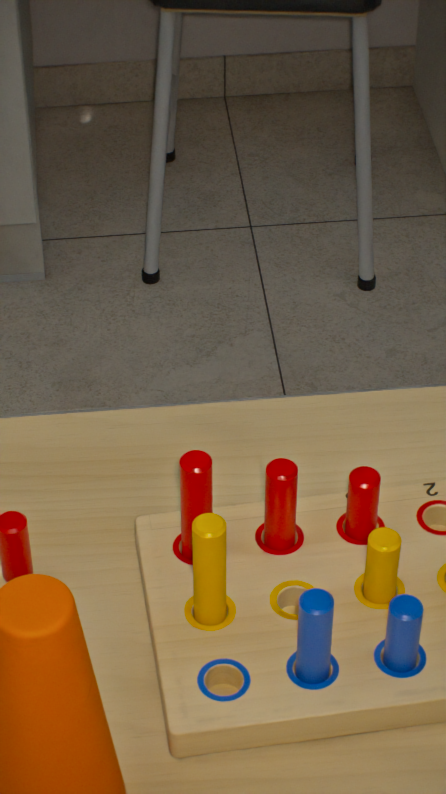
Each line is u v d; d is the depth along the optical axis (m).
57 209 2.547
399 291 2.389
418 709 0.896
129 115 2.754
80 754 0.806
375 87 2.816
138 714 0.918
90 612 0.975
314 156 2.658
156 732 0.909
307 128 2.722
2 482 1.058
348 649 0.919
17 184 2.215
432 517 1.011
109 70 2.736
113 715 0.917
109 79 2.748
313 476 1.062
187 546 0.967
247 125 2.729
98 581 0.993
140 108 2.771
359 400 1.117
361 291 2.390
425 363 2.267
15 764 0.806
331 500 1.008
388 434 1.091
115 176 2.616
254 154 2.663
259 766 0.891
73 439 1.088
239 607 0.943
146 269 2.392
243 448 1.082
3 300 2.375
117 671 0.941
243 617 0.937
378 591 0.939
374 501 0.964
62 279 2.413
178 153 2.666
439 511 1.008
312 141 2.692
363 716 0.892
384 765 0.892
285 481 0.937
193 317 2.345
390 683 0.901
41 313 2.352
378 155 2.661
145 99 2.783
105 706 0.922
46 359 2.275
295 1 2.088
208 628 0.930
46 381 2.240
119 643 0.957
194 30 2.712
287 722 0.884
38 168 2.634
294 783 0.883
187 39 2.722
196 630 0.930
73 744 0.798
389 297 2.379
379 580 0.932
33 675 0.762
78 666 0.776
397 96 2.799
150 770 0.889
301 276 2.417
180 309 2.359
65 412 1.112
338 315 2.348
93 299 2.377
